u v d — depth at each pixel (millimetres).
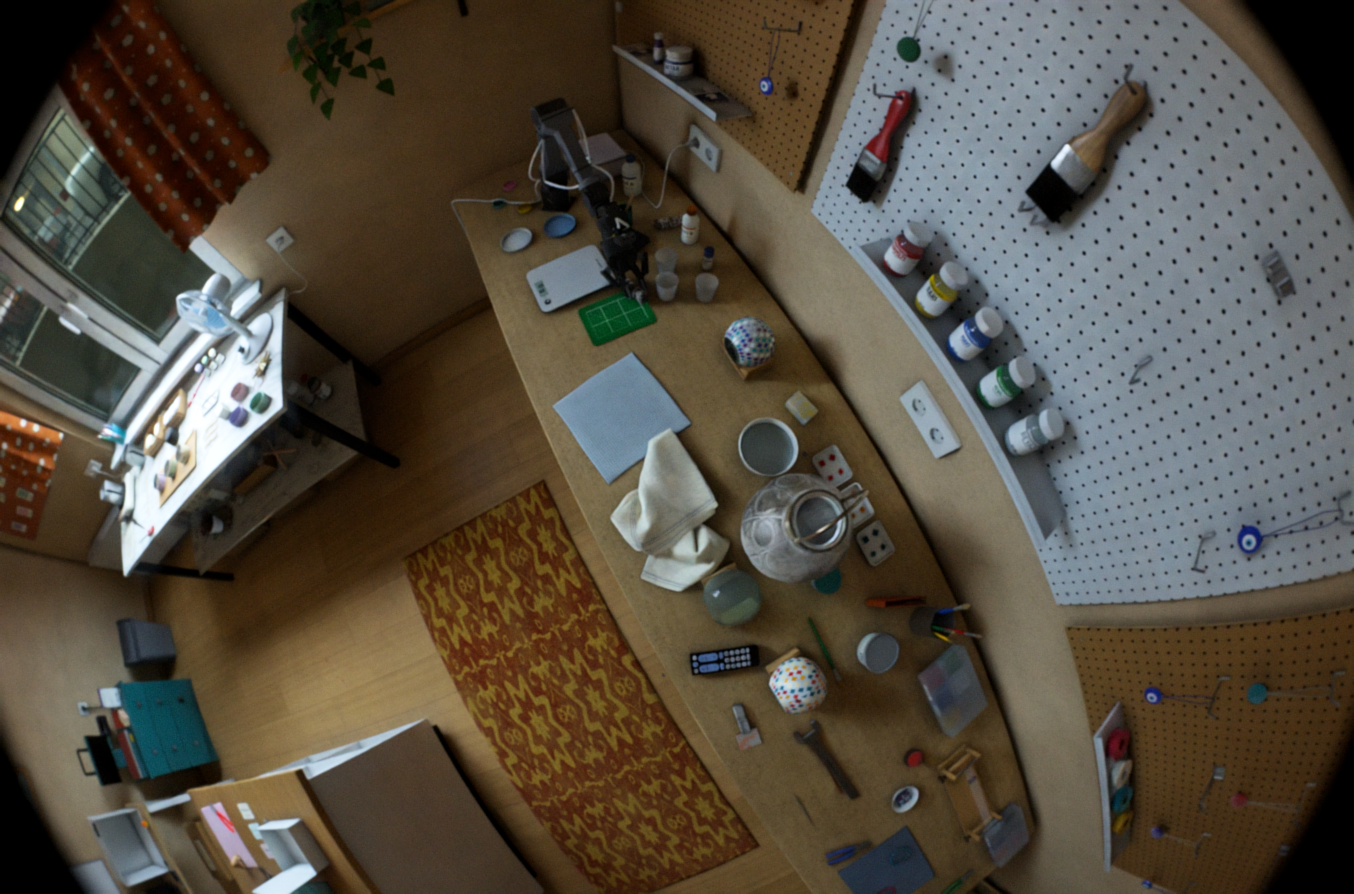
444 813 1028
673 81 732
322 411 1456
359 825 661
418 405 1769
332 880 473
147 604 1242
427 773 1106
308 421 1081
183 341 858
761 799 746
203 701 1199
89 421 532
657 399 985
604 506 917
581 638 1531
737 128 773
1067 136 229
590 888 1202
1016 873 782
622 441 955
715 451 958
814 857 694
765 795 749
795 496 694
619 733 1433
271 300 1026
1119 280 269
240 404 912
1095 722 454
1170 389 251
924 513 916
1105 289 294
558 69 971
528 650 1509
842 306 861
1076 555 480
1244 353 132
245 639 1379
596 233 1126
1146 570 338
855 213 642
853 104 481
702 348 1028
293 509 1593
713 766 1408
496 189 1189
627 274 1085
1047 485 494
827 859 690
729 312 1060
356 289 1327
